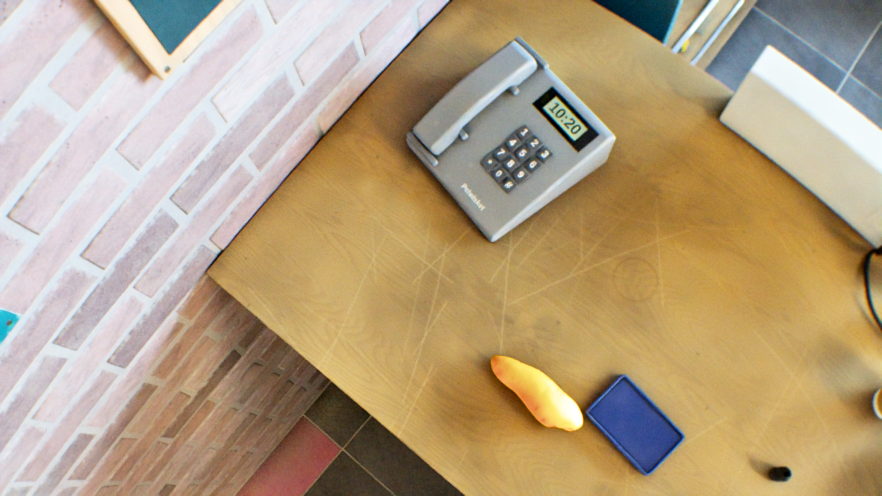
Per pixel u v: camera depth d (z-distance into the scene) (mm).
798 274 723
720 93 772
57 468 929
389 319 825
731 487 710
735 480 710
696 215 761
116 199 653
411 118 857
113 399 931
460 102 763
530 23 842
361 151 865
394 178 850
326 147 876
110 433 991
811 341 709
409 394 807
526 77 755
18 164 514
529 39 839
